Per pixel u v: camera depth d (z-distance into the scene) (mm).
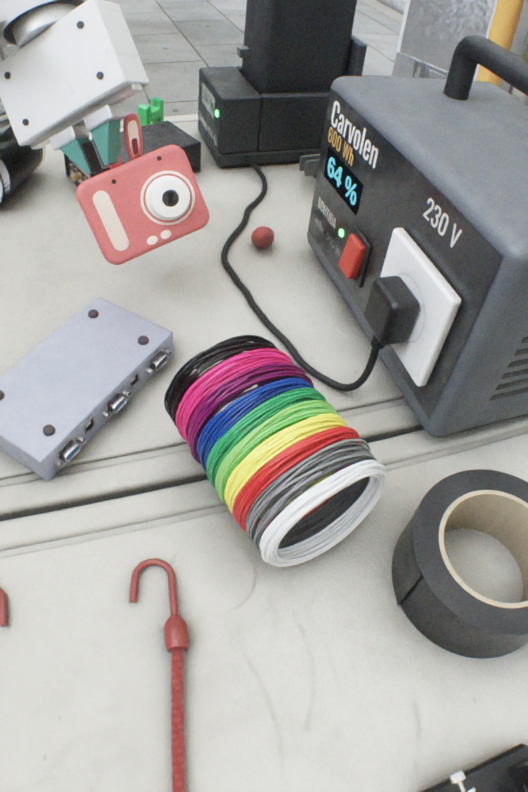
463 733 304
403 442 448
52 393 420
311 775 286
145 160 443
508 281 322
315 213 555
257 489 327
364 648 339
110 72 390
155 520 392
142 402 454
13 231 595
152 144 663
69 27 385
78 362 443
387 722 308
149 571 363
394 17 4201
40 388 423
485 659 336
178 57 3056
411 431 470
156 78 2804
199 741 295
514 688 323
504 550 389
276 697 316
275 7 581
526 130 428
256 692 317
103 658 322
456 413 414
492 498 368
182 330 511
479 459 442
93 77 396
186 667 324
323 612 353
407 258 398
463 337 367
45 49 400
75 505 401
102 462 419
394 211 418
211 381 362
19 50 407
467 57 425
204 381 367
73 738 289
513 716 311
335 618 351
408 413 468
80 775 276
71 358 445
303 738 300
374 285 402
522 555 376
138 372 450
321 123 697
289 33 609
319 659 333
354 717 310
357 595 362
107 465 418
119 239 456
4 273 547
